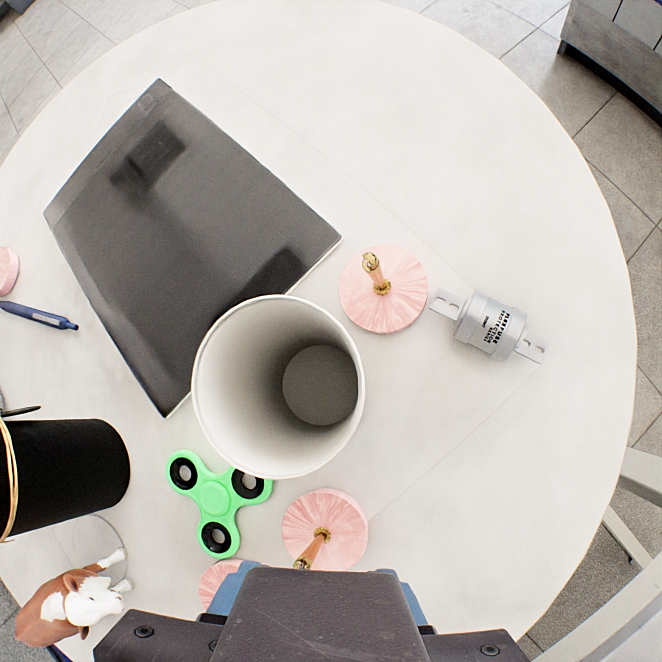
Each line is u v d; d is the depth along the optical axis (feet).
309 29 0.857
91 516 0.849
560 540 0.594
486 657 0.213
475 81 0.732
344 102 0.802
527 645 2.500
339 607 0.187
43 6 5.723
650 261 2.628
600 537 2.491
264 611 0.178
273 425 0.642
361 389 0.454
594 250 0.638
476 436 0.660
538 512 0.612
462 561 0.635
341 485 0.709
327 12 0.852
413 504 0.672
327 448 0.511
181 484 0.763
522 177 0.687
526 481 0.626
